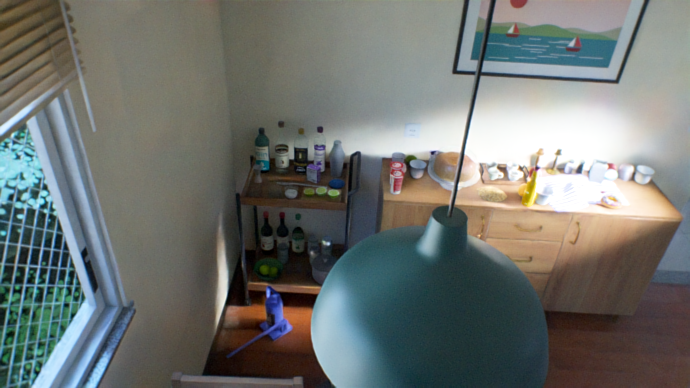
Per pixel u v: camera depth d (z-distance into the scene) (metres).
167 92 1.862
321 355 0.688
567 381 2.724
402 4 2.451
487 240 2.705
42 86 1.063
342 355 0.648
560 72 2.595
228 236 2.964
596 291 2.884
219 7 2.483
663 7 2.418
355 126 2.824
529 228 2.651
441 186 2.707
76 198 1.360
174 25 1.892
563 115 2.745
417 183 2.720
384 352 0.616
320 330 0.697
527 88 2.667
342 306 0.672
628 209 2.617
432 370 0.600
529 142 2.843
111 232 1.484
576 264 2.777
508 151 2.879
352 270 0.707
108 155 1.438
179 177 2.049
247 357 2.750
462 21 2.462
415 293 0.636
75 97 1.250
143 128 1.667
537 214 2.599
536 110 2.734
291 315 3.004
